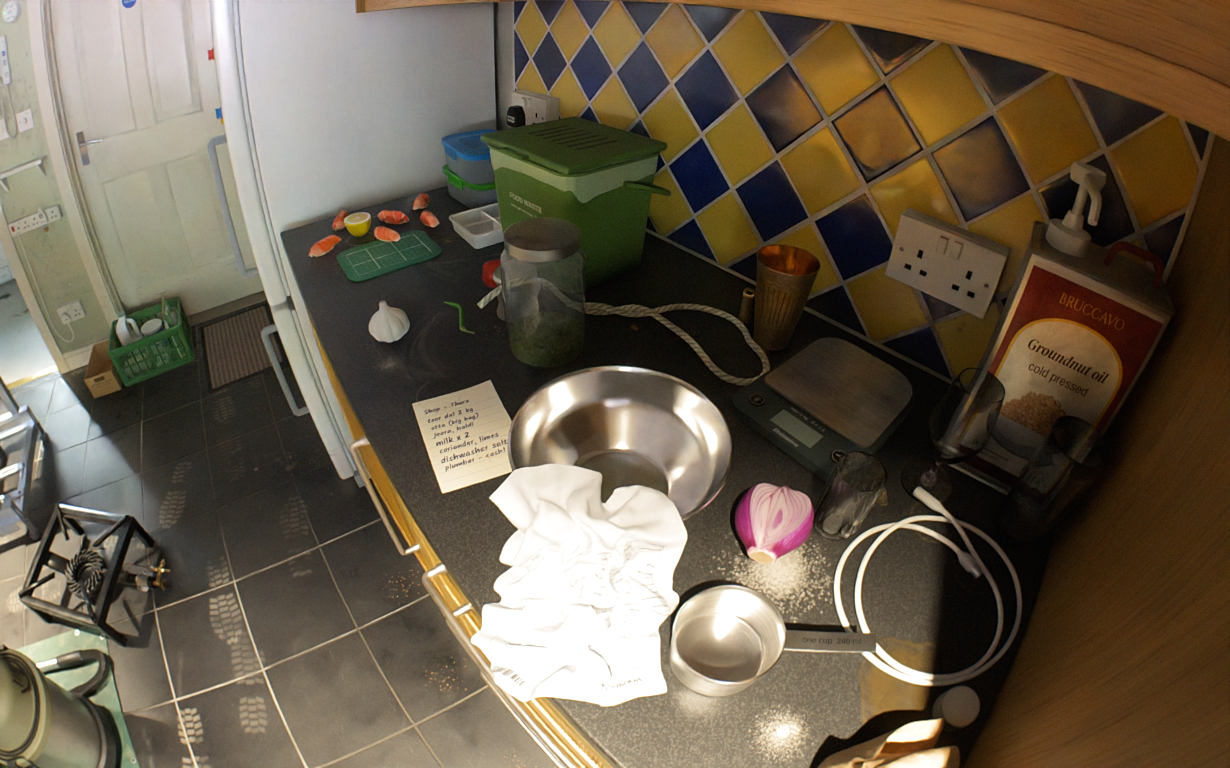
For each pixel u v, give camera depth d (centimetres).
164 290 191.6
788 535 36.0
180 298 199.0
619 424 52.2
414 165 116.9
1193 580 10.0
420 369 61.2
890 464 48.0
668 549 34.7
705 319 73.6
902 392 55.3
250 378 174.5
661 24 81.6
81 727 31.0
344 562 112.9
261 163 91.1
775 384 57.7
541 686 27.0
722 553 40.0
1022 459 39.6
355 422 87.6
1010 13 17.7
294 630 90.1
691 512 36.1
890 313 64.7
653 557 35.0
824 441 49.9
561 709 27.0
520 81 118.7
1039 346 37.0
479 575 37.1
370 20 96.3
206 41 171.7
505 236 58.5
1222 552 8.9
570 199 70.1
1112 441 33.0
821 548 39.6
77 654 51.6
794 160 70.6
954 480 44.6
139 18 144.4
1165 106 12.8
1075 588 23.4
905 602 33.0
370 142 107.2
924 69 52.1
